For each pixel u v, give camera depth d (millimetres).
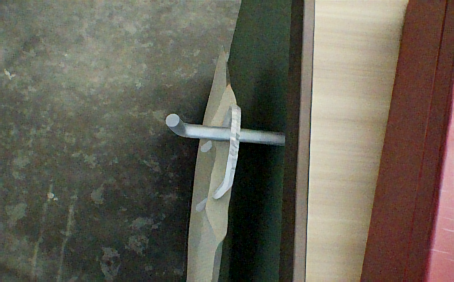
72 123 1268
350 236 312
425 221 238
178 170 1263
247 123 788
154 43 1325
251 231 661
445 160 237
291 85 353
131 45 1320
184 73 1314
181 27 1339
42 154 1248
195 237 688
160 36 1330
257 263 599
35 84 1282
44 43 1305
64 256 1204
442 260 227
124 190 1244
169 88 1304
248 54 852
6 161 1238
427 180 246
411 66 306
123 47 1317
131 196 1242
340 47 337
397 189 281
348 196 317
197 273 551
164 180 1256
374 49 338
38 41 1305
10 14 1314
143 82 1302
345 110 328
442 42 269
